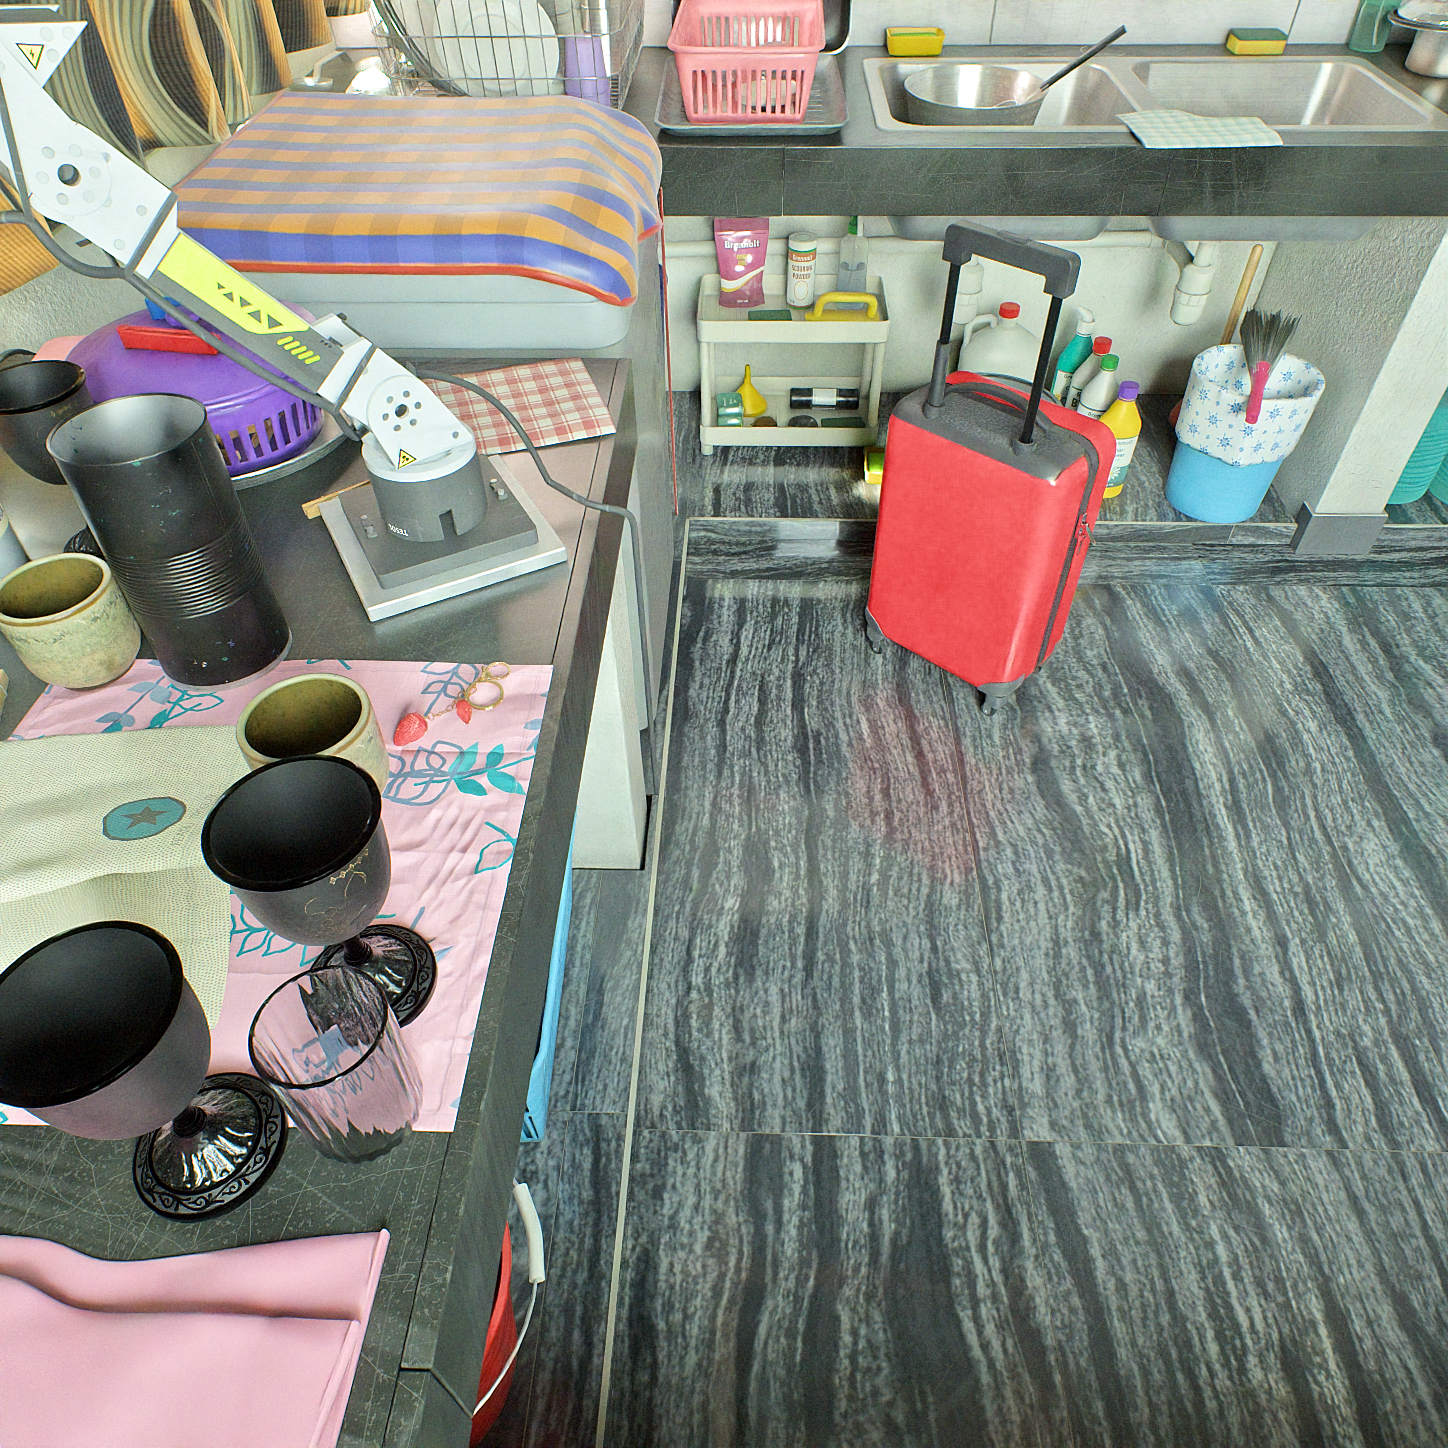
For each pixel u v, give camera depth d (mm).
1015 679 1842
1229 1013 1508
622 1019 1457
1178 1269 1270
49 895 677
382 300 1244
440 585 881
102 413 737
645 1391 1187
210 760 758
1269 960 1568
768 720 1935
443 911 668
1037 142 1709
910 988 1542
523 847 704
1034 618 1748
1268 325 2170
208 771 750
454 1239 529
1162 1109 1410
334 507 965
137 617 776
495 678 814
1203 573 2228
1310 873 1679
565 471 1030
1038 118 2106
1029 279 2474
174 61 1342
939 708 1951
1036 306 2519
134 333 965
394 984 612
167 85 1359
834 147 1706
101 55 1195
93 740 774
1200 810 1773
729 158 1723
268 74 1570
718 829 1756
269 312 715
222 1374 475
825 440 2447
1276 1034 1484
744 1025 1503
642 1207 1328
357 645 851
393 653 844
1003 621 1760
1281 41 2046
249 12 1513
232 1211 540
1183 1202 1325
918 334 2579
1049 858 1706
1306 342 2254
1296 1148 1372
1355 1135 1382
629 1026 1450
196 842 688
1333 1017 1502
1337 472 2135
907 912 1636
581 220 1250
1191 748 1873
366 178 1312
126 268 644
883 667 2032
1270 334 2157
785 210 1778
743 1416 1169
